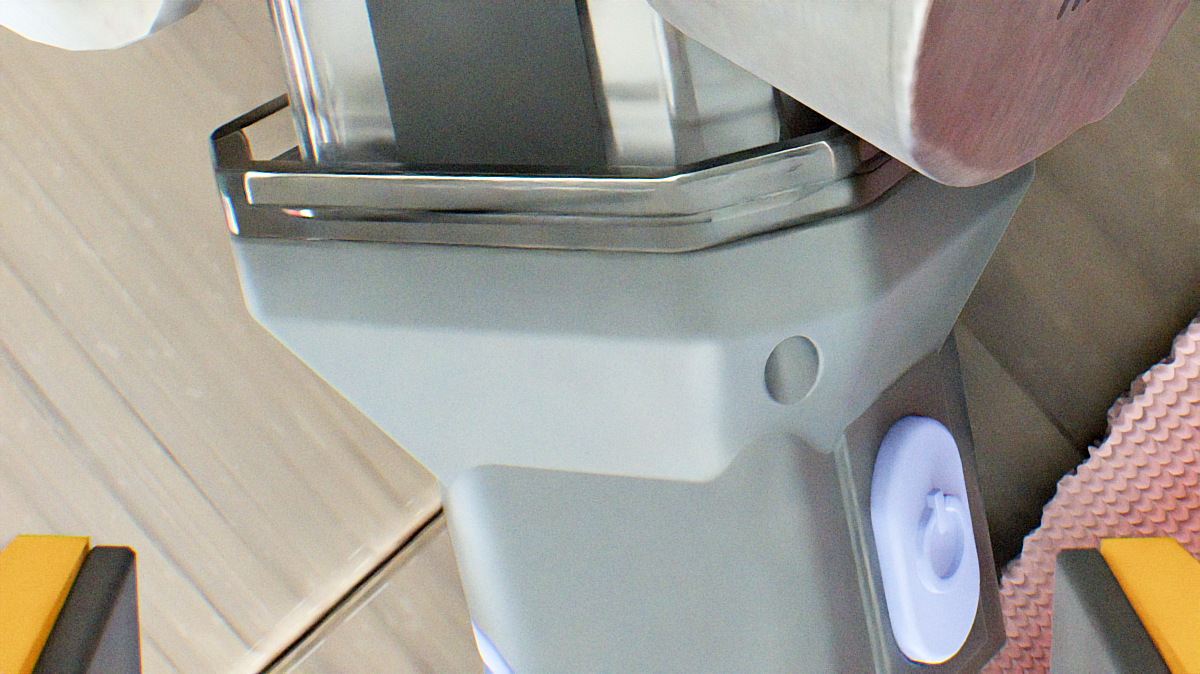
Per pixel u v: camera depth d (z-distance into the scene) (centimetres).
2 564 10.8
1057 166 23.8
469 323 20.7
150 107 28.4
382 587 29.3
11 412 31.1
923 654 22.0
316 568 29.6
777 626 21.2
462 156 21.2
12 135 29.5
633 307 19.9
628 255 19.8
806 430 20.9
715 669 21.6
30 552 10.9
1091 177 23.6
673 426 20.6
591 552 21.8
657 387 20.3
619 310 20.0
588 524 21.7
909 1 12.7
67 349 30.3
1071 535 24.5
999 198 21.7
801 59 13.9
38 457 31.2
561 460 21.6
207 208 28.5
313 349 21.8
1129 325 24.0
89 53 28.6
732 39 14.4
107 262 29.5
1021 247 24.2
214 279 28.8
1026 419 24.8
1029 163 22.1
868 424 21.6
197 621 30.9
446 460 22.3
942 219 20.9
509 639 22.6
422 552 28.8
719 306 19.7
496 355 20.8
